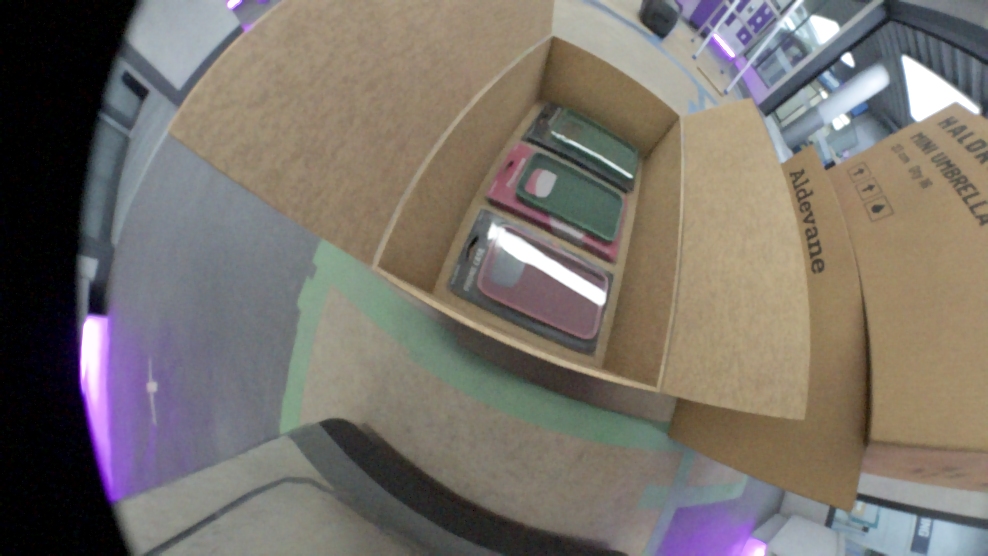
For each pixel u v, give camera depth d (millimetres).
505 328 241
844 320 104
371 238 89
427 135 110
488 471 200
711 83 829
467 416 206
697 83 705
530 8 131
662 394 313
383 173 83
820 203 152
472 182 224
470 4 72
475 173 221
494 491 196
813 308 147
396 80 61
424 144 111
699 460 325
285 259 101
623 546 235
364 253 85
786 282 114
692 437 255
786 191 128
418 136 101
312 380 110
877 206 74
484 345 232
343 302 155
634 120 312
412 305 202
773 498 484
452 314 116
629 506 256
